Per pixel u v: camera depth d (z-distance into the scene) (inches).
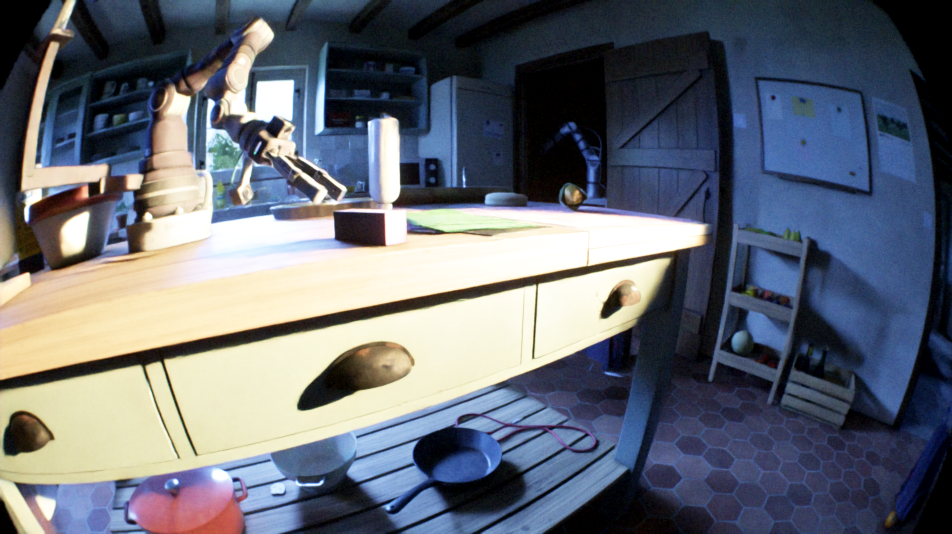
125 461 9.30
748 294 61.39
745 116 60.56
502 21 103.64
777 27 44.06
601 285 23.31
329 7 87.18
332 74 99.56
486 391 53.97
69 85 42.18
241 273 10.07
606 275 23.41
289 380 13.41
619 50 80.84
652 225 23.54
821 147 46.26
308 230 20.21
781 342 63.14
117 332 7.69
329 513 30.35
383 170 28.95
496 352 19.27
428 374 17.15
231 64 13.56
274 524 27.63
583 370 78.56
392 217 13.84
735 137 64.66
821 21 32.26
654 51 71.23
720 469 43.44
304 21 93.35
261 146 13.84
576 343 23.28
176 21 62.72
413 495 29.40
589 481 34.91
